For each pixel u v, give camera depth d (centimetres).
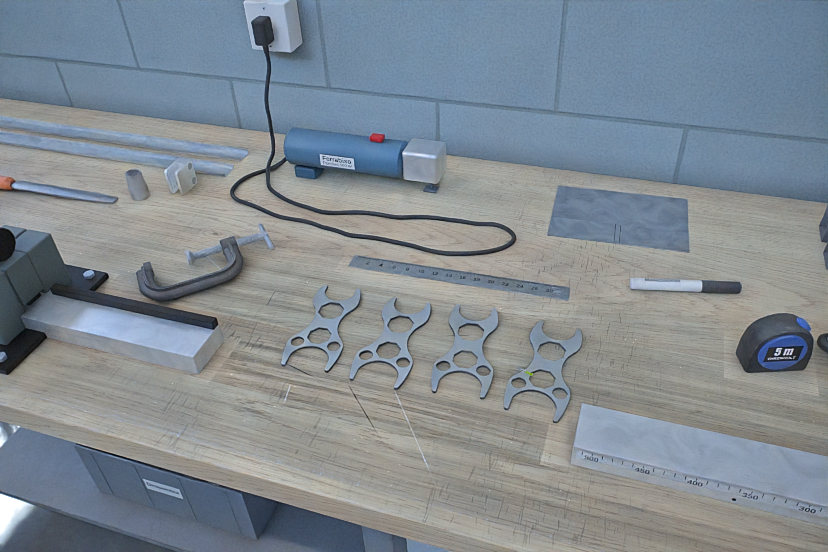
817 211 106.2
